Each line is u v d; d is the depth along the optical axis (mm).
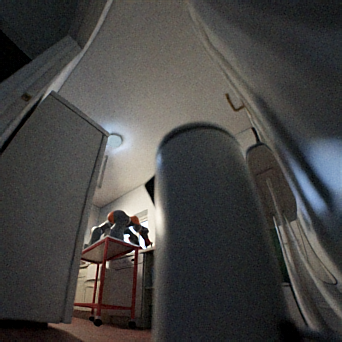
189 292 342
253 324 270
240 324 273
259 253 346
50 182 972
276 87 198
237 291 304
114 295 2249
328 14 120
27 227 797
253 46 208
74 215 1027
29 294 697
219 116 2476
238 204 405
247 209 402
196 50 1761
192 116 2533
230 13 256
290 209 1295
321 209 266
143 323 1798
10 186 786
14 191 796
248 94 456
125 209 3982
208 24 460
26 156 897
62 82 1916
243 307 287
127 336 869
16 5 1597
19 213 786
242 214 391
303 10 136
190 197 449
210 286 326
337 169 185
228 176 451
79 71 2008
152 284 2006
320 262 1370
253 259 336
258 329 265
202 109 2415
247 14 205
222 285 318
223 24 303
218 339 270
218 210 401
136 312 1900
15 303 642
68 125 1205
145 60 1894
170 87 2180
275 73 181
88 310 2487
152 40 1710
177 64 1911
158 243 490
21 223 780
